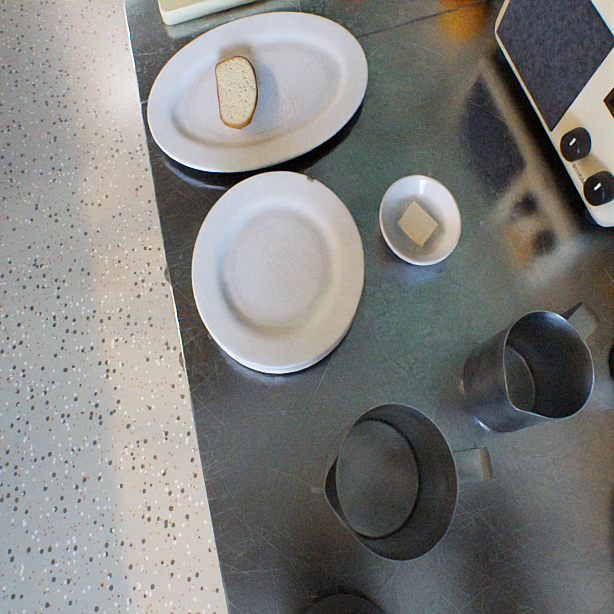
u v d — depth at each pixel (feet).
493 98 1.745
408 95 1.750
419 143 1.686
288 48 1.781
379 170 1.653
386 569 1.275
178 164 1.666
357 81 1.704
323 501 1.329
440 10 1.877
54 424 4.269
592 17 1.299
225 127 1.674
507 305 1.501
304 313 1.400
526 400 1.405
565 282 1.523
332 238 1.461
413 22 1.860
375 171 1.652
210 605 3.825
